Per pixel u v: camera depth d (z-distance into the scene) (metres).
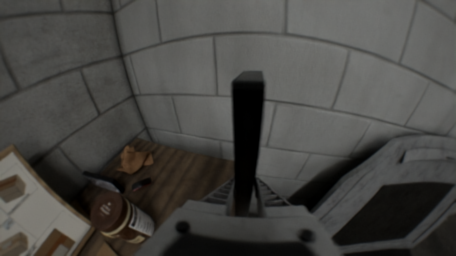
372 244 0.416
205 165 0.429
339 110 0.317
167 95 0.488
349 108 0.299
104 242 0.182
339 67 0.251
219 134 0.526
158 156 0.466
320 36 0.228
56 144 0.221
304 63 0.285
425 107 0.154
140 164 0.397
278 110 0.392
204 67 0.378
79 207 0.235
